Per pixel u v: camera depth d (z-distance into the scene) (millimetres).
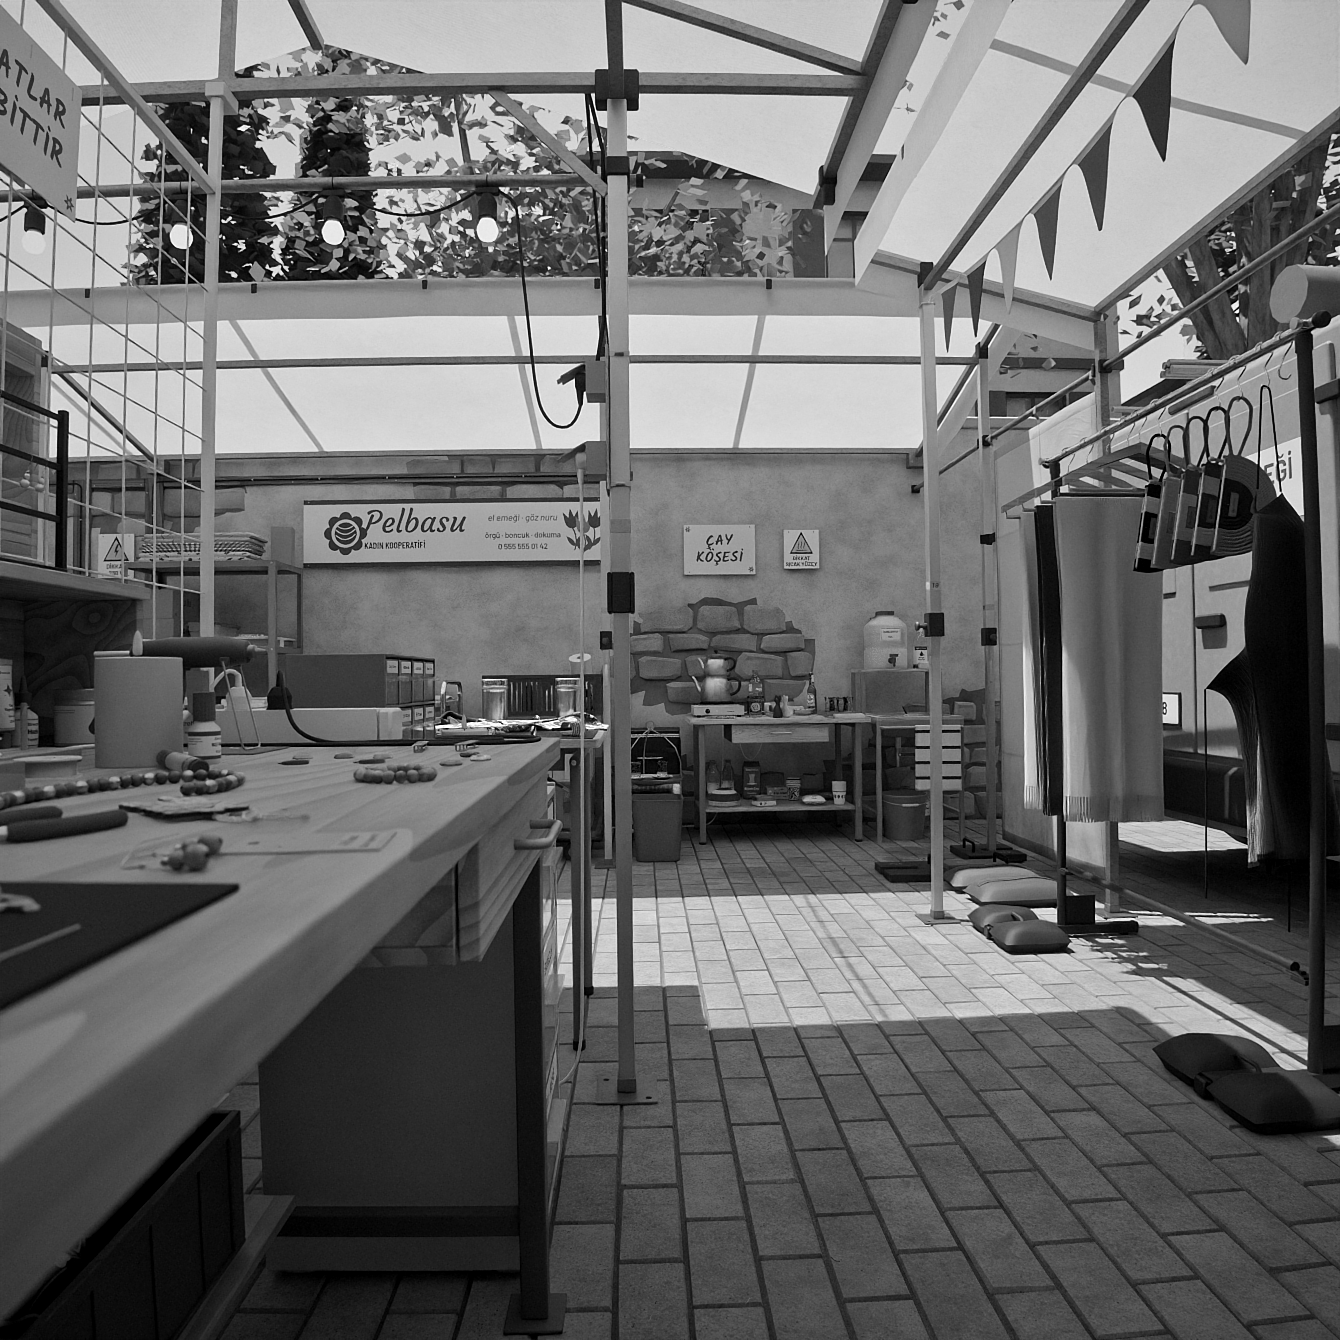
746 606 5164
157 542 4646
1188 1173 1447
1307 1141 1526
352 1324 1128
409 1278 1225
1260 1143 1528
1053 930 2688
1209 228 2486
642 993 2392
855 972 2540
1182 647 3372
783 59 1928
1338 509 2581
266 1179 1212
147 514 5054
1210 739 3203
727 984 2456
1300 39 1799
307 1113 1215
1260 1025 2056
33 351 1336
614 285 1816
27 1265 144
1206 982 2365
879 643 4871
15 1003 208
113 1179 171
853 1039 2063
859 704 5162
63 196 1280
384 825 480
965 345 4185
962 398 4568
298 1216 1132
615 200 1818
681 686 5137
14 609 1131
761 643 5164
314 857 393
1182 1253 1240
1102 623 2512
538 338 4088
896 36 1705
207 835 392
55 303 3627
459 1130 1221
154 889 317
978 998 2318
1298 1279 1163
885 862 3881
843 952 2725
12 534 1294
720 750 5146
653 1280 1222
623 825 1805
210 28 2200
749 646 5155
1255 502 1853
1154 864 3865
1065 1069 1867
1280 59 1865
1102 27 1914
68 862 379
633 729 4821
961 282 3091
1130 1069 1855
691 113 2219
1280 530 1787
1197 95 2029
